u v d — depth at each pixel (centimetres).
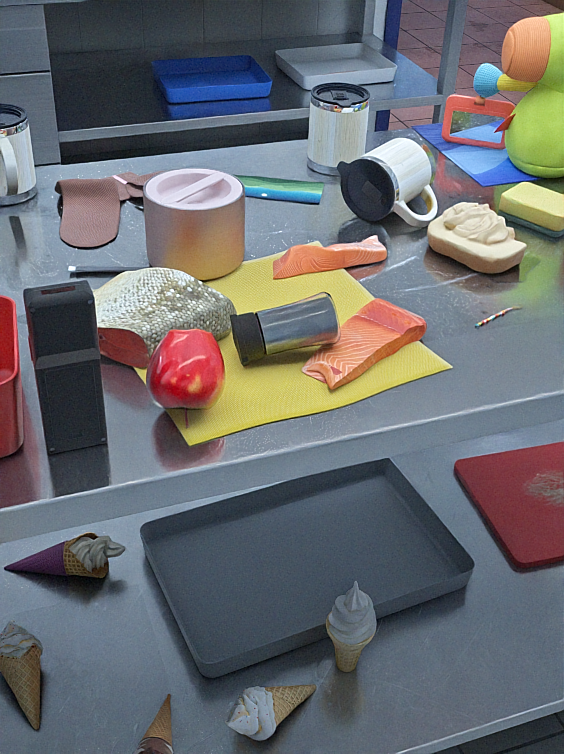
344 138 133.8
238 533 167.3
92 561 155.4
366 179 123.7
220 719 137.4
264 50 301.4
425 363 99.5
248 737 135.3
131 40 298.8
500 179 138.2
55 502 81.3
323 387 95.4
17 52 223.6
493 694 142.6
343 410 92.7
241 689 141.7
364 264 116.5
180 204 106.1
